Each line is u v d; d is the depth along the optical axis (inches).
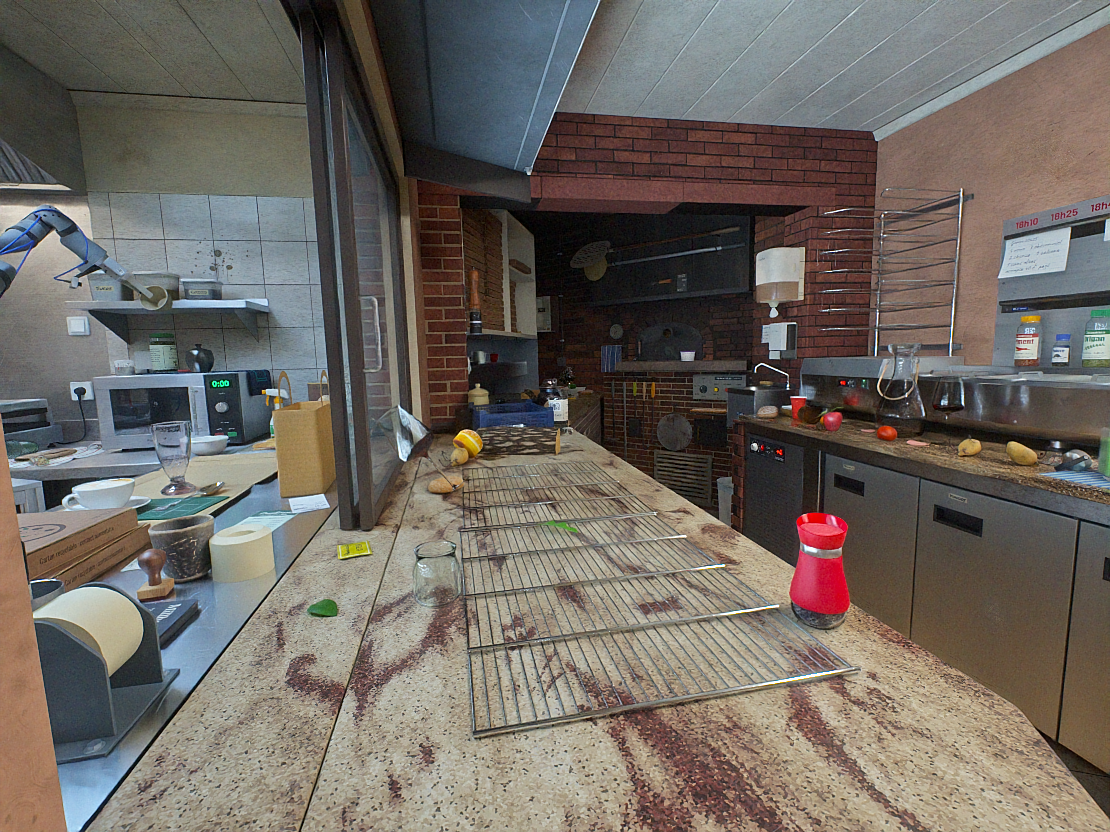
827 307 113.69
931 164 99.23
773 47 78.79
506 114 58.58
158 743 18.50
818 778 16.26
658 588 29.52
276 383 97.94
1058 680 53.97
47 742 6.54
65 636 18.01
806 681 20.98
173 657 23.88
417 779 16.62
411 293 73.95
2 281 60.27
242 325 95.68
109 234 90.04
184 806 15.84
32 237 64.97
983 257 90.42
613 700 20.14
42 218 67.19
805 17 71.81
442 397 100.17
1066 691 53.30
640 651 23.38
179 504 48.81
